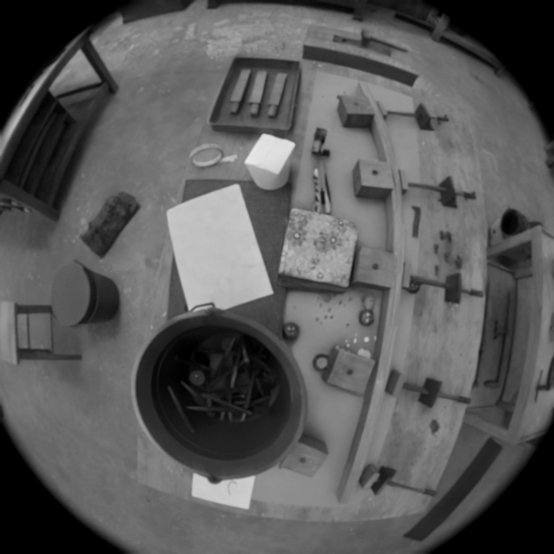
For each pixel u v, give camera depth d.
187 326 0.479
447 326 0.684
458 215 0.729
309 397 0.662
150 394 0.471
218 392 0.622
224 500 0.613
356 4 1.620
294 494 0.620
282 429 0.473
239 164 0.744
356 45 1.024
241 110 0.770
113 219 1.436
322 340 0.681
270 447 0.457
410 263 0.645
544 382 0.627
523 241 0.802
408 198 0.733
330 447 0.642
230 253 0.702
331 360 0.643
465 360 0.670
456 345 0.677
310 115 0.769
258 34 1.762
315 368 0.620
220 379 0.599
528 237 0.768
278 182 0.681
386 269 0.629
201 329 0.540
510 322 1.233
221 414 0.646
